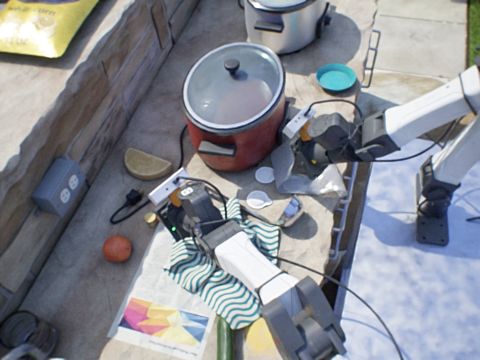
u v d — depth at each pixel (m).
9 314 0.994
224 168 1.164
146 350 0.938
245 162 1.148
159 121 1.327
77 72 1.029
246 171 1.198
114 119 1.258
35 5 1.063
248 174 1.191
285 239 1.070
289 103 1.221
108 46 1.128
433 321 0.924
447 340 0.900
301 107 1.324
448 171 0.920
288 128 0.950
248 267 0.732
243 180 1.181
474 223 1.050
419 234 1.031
